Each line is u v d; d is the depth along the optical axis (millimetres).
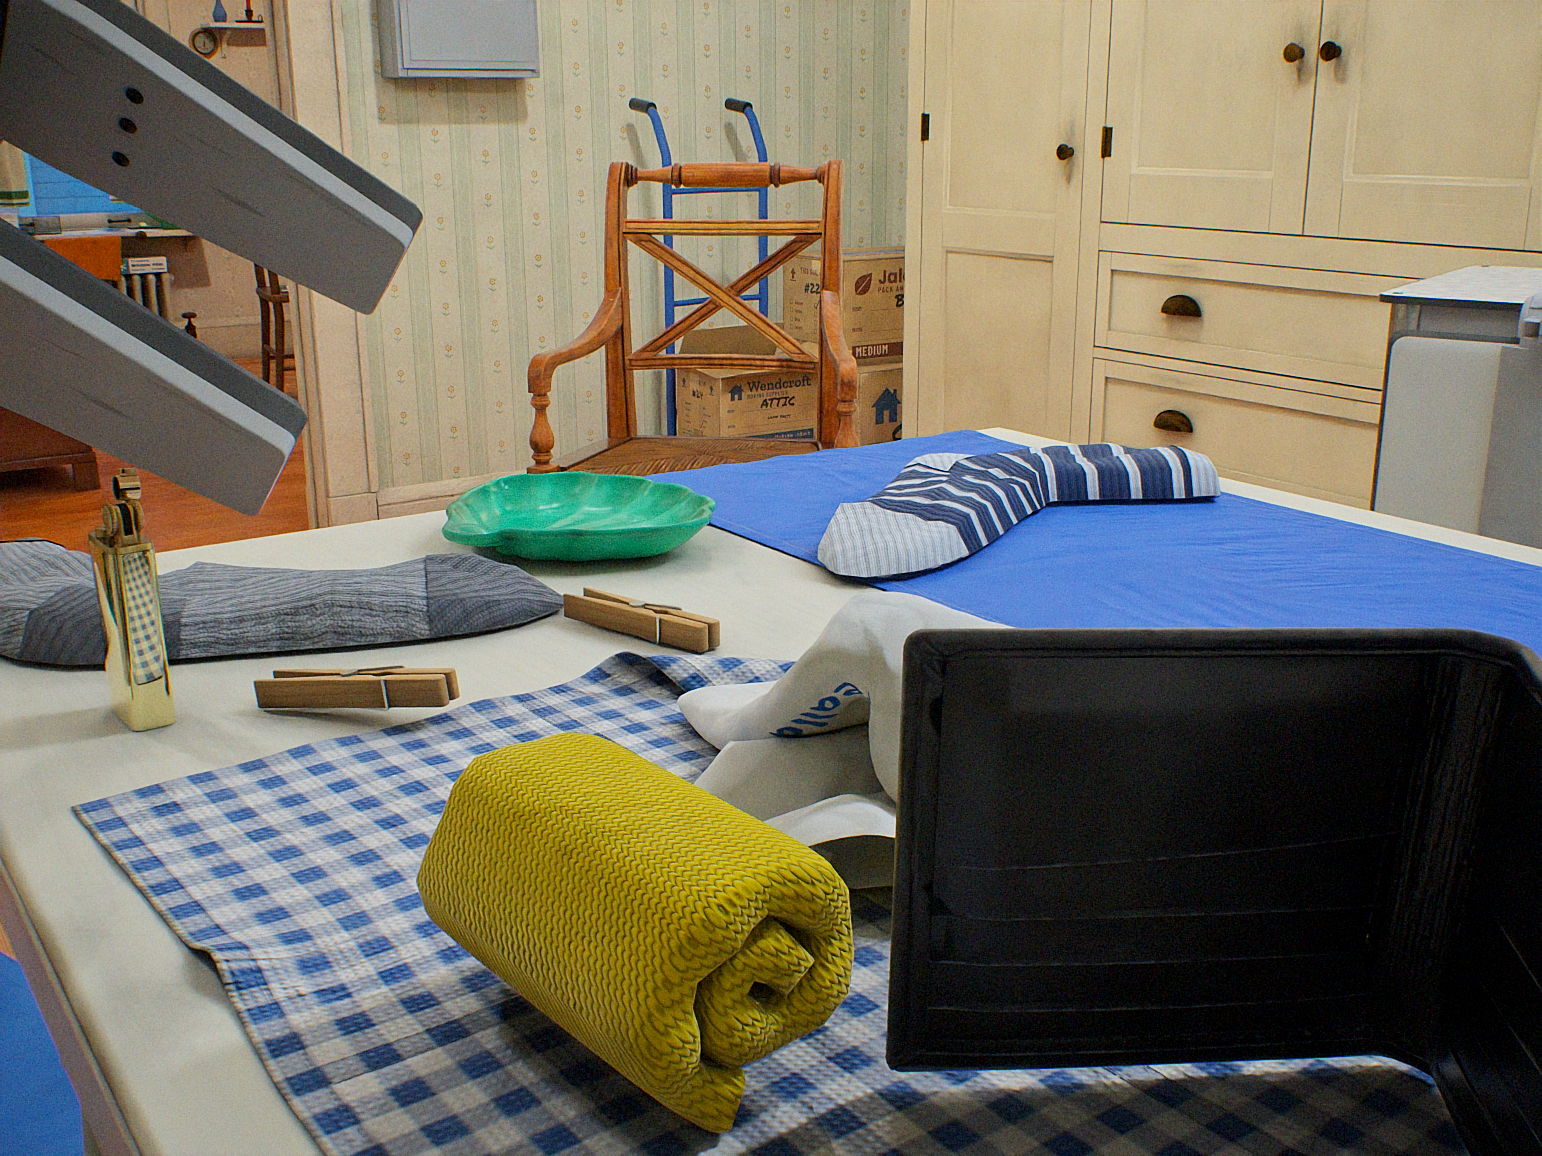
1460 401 1679
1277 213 2907
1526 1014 263
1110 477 797
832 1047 334
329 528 766
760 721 433
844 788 430
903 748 295
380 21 3616
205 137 219
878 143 4516
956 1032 314
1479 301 1723
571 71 3934
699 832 310
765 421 3952
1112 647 290
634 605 601
